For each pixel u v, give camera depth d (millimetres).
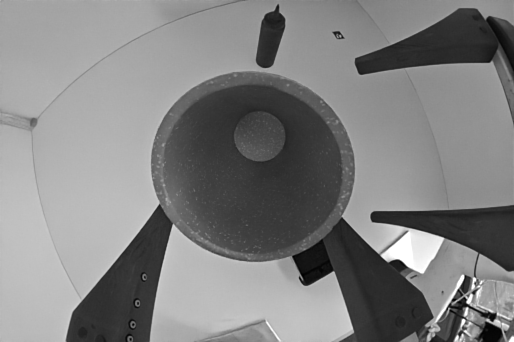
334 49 502
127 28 356
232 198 116
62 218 367
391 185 513
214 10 453
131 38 403
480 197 385
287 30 482
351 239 68
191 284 426
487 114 281
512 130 196
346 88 501
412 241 526
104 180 401
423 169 540
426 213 54
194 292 426
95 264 383
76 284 361
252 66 464
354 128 499
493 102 241
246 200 120
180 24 438
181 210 80
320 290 473
